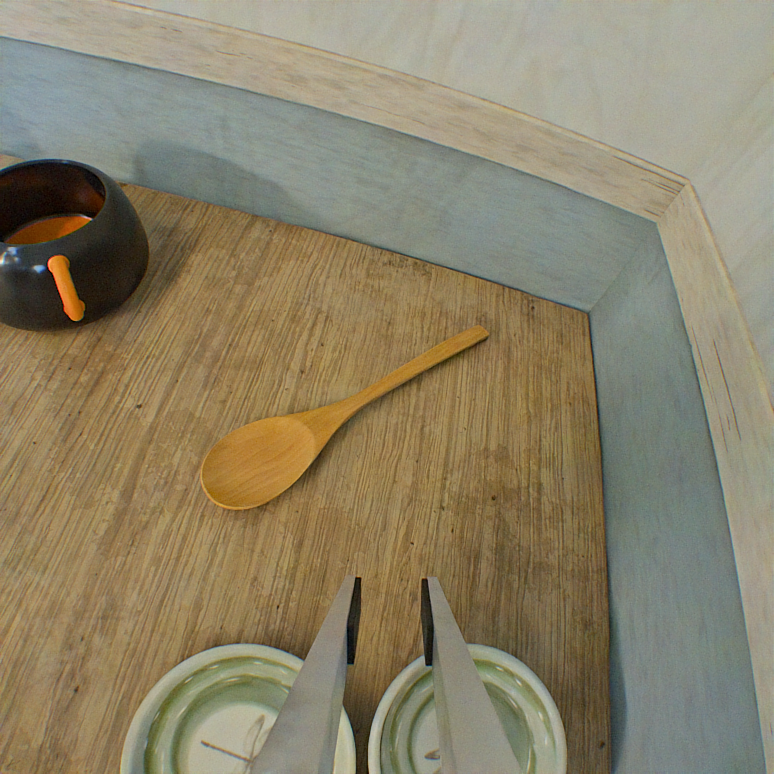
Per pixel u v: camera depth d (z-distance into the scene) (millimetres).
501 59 277
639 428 314
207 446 284
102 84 319
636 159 308
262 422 287
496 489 313
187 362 309
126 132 350
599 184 326
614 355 369
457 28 267
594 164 315
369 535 279
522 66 278
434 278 400
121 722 203
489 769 83
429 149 334
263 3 268
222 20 278
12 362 279
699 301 274
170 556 247
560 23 255
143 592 235
